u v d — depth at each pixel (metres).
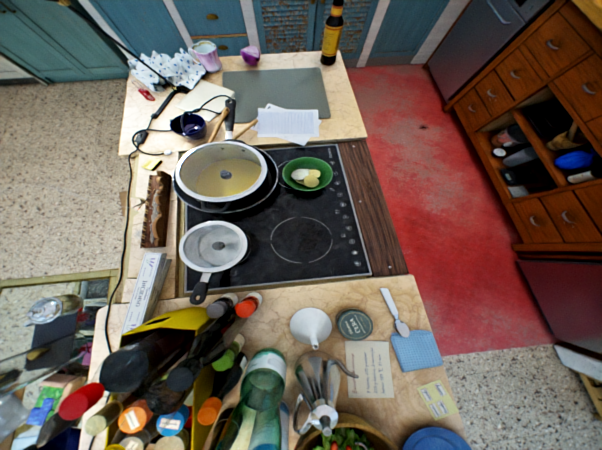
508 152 1.474
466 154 1.621
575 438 1.068
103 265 1.330
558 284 1.114
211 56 0.694
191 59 0.742
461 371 1.158
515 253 1.374
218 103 0.697
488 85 1.370
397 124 1.710
